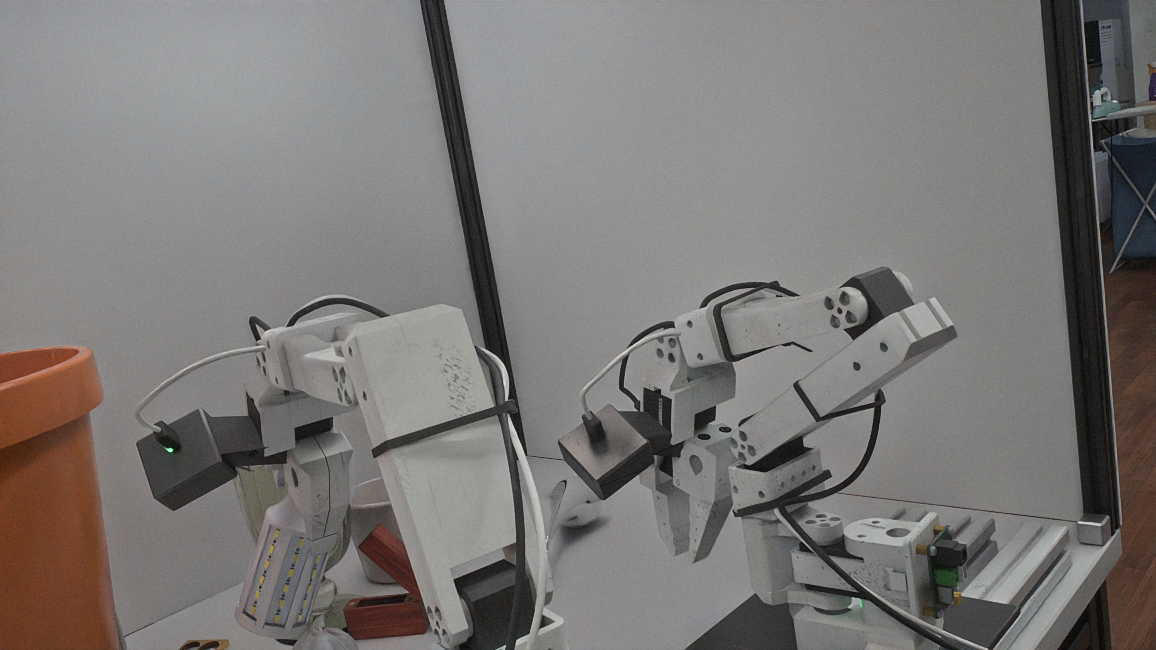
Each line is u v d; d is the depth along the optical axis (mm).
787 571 601
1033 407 776
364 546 766
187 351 912
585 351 1094
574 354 1107
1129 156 5193
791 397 542
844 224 847
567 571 846
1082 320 721
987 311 782
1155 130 5803
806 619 579
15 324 807
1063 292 740
